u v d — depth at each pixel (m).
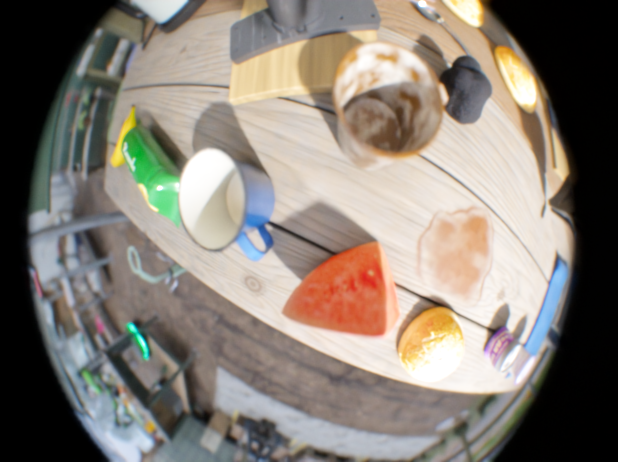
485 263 0.154
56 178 1.838
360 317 0.125
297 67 0.153
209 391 1.608
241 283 0.235
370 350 0.211
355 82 0.122
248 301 0.238
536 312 0.121
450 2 0.074
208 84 0.196
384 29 0.132
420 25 0.116
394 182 0.169
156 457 0.761
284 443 1.404
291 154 0.187
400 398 1.048
